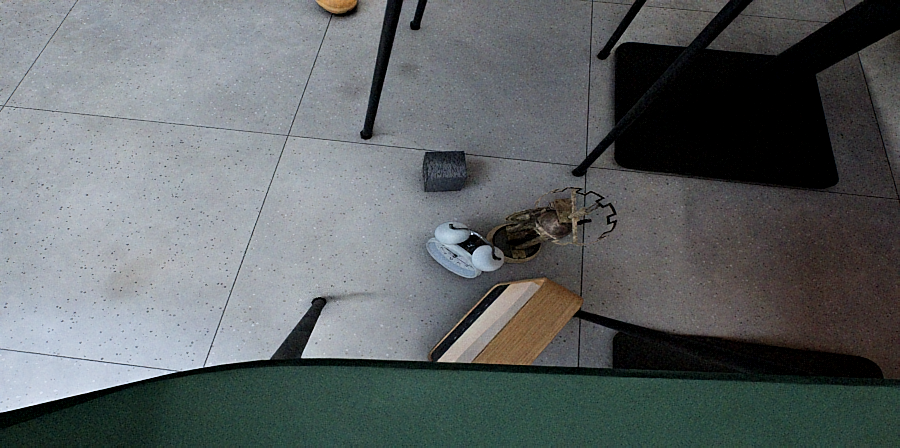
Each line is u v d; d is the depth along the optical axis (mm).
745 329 503
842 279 528
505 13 698
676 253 539
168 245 536
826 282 527
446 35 678
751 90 533
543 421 61
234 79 639
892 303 517
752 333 502
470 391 62
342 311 506
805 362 475
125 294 511
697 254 539
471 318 463
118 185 568
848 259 539
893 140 610
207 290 514
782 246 545
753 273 530
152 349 487
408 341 494
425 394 62
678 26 691
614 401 61
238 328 497
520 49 668
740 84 544
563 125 613
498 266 405
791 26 694
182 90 630
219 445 55
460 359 352
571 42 675
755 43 679
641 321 506
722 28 294
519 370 70
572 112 623
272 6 699
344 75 645
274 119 612
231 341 492
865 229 555
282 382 60
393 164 585
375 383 62
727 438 60
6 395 467
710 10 706
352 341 493
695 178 582
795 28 692
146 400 50
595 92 637
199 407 54
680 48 652
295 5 700
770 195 573
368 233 545
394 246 539
